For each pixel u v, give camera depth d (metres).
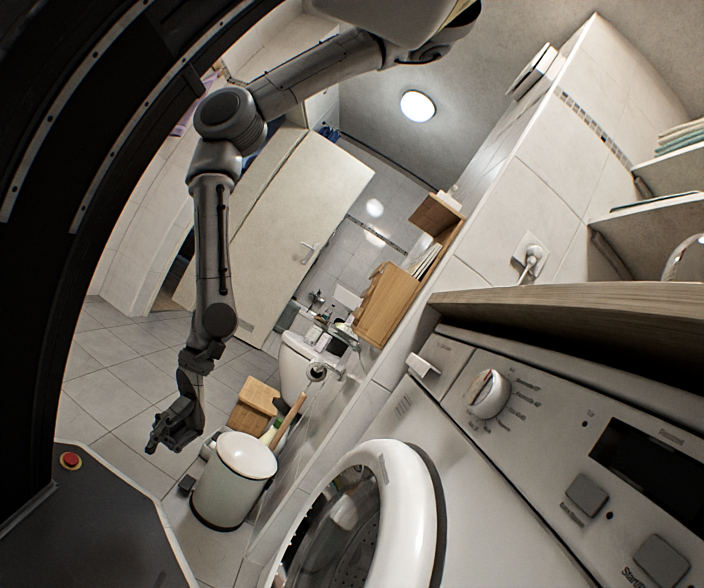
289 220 2.444
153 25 0.109
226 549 0.755
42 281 0.193
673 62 0.335
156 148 0.241
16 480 0.231
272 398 1.512
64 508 0.324
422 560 0.226
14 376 0.197
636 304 0.137
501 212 0.599
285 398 1.770
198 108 0.319
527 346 0.295
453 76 1.349
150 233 1.513
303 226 2.489
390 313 0.667
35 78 0.064
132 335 1.474
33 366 0.225
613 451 0.142
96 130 0.151
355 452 0.475
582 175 0.576
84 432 0.734
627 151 0.551
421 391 0.503
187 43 0.158
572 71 0.491
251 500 0.815
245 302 2.587
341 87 2.033
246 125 0.344
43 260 0.181
